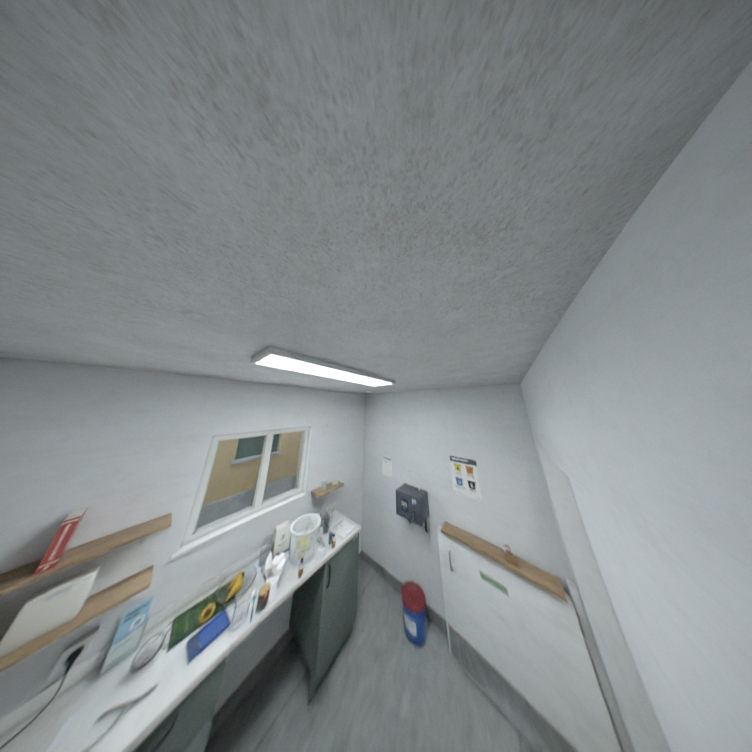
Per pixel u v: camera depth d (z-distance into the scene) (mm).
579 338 460
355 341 718
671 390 258
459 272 358
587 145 202
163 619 1250
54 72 175
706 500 255
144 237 304
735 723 348
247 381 1766
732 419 207
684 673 428
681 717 508
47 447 1041
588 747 1226
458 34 147
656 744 1120
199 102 176
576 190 237
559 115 182
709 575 288
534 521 1569
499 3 140
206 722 1046
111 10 149
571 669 1277
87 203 264
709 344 210
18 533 982
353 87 164
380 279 376
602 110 183
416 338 685
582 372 478
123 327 627
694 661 384
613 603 703
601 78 168
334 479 2436
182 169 220
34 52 169
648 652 556
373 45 149
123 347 822
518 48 153
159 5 145
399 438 2592
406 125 182
